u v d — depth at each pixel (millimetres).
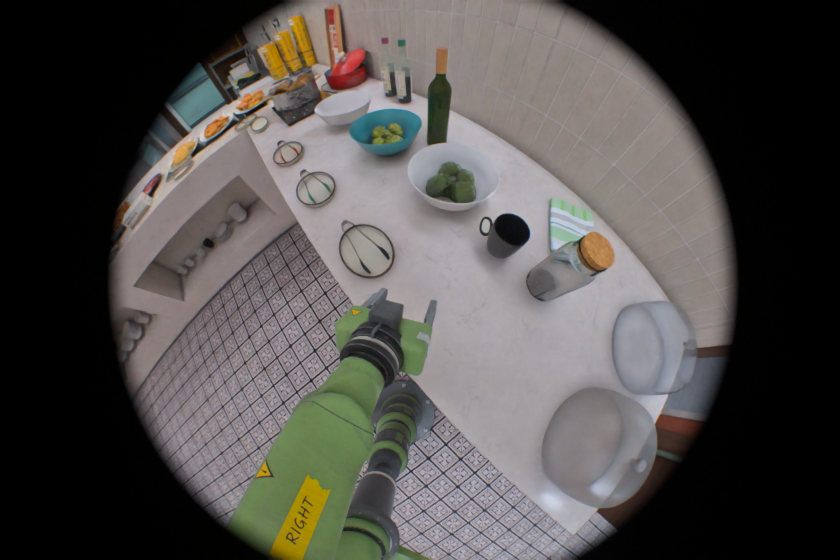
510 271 469
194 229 1092
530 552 729
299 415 100
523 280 461
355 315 227
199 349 1202
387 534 245
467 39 419
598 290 453
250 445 994
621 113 295
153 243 686
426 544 804
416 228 506
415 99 747
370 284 457
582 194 545
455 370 398
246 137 783
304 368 1206
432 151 496
